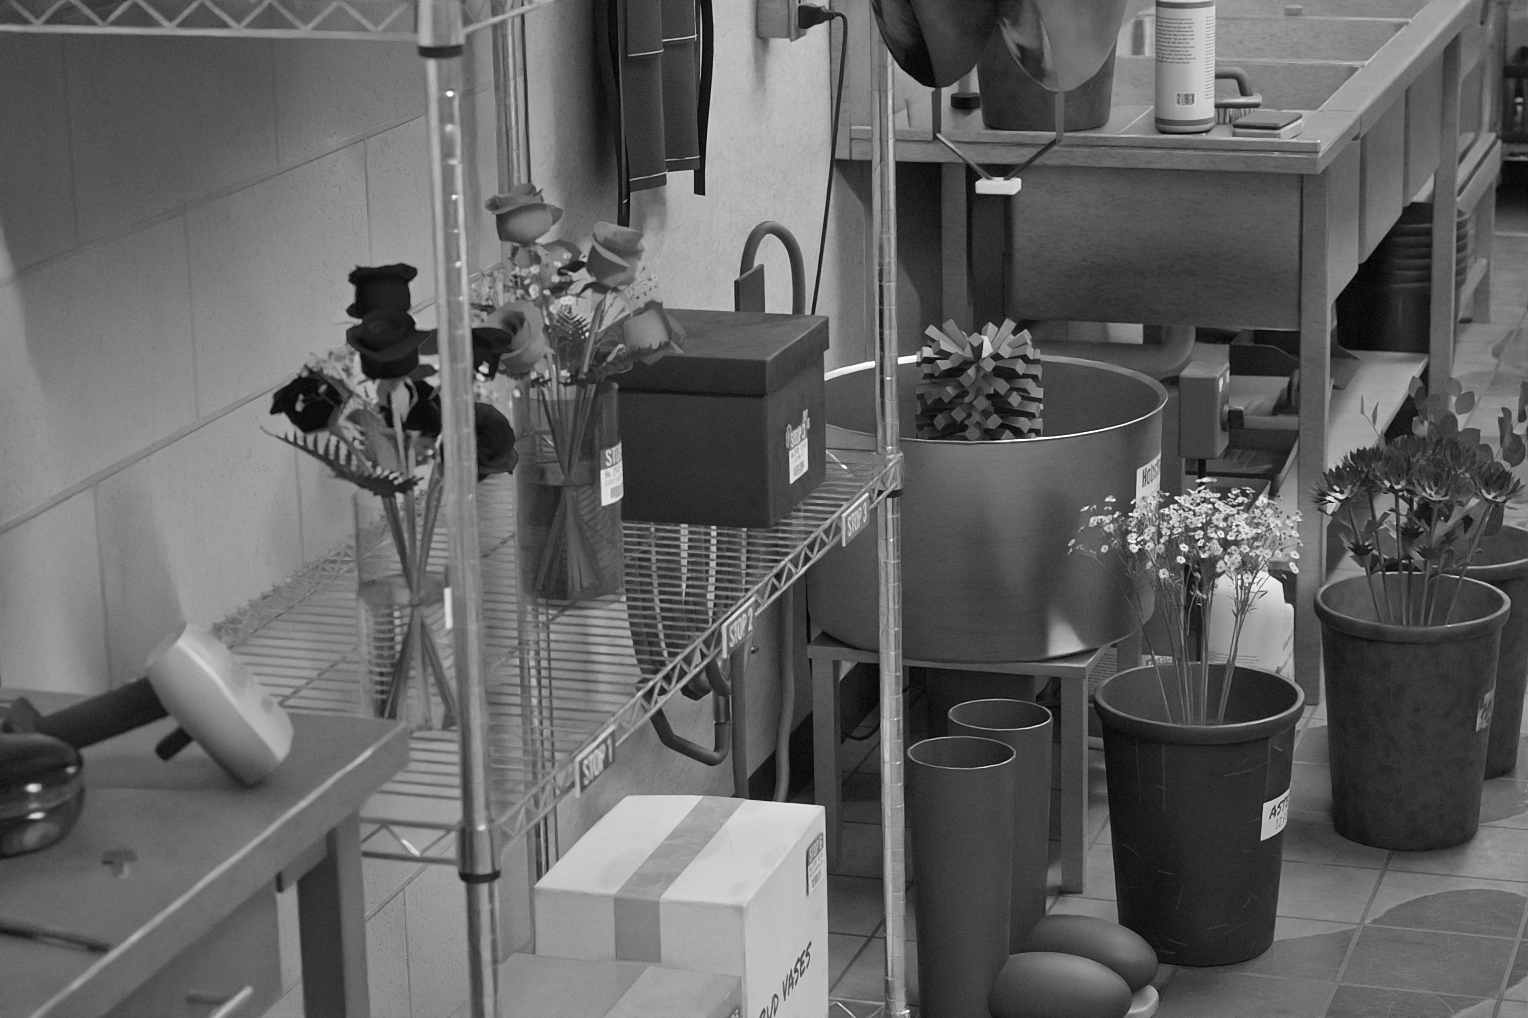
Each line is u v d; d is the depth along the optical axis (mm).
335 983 2718
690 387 3552
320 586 3524
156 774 2612
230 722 2553
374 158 3635
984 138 5073
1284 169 4955
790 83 4941
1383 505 6592
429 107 2636
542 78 4055
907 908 4742
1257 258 5374
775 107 4883
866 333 5369
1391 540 5263
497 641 4035
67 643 3084
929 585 4673
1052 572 4669
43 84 2987
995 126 5186
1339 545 6346
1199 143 4981
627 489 3607
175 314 3239
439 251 2663
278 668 3491
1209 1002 4422
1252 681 4625
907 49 3528
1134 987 4365
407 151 3713
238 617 3333
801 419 3654
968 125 5227
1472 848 4906
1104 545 4700
